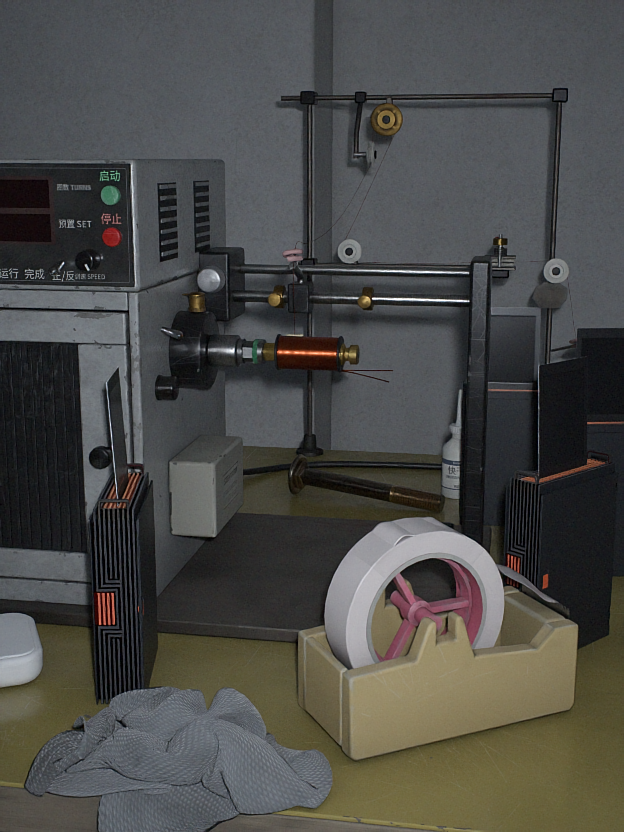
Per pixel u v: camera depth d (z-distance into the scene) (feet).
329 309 6.038
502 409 3.422
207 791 2.011
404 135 5.850
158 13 5.426
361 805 1.987
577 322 5.892
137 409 2.647
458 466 3.750
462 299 2.965
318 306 5.711
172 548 2.929
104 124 5.587
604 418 3.028
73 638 2.678
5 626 2.562
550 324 4.093
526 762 2.129
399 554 2.153
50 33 5.540
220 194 3.219
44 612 2.750
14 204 2.577
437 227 5.918
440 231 5.920
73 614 2.737
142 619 2.319
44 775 2.033
